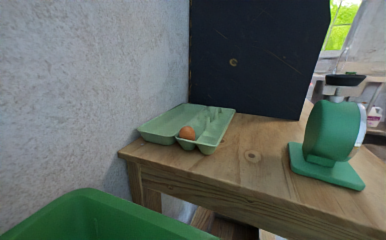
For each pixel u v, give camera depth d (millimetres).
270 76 583
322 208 252
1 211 228
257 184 291
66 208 146
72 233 155
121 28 346
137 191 436
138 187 428
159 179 390
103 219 148
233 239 876
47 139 254
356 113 273
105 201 143
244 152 388
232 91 649
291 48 536
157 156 364
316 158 321
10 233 122
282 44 540
